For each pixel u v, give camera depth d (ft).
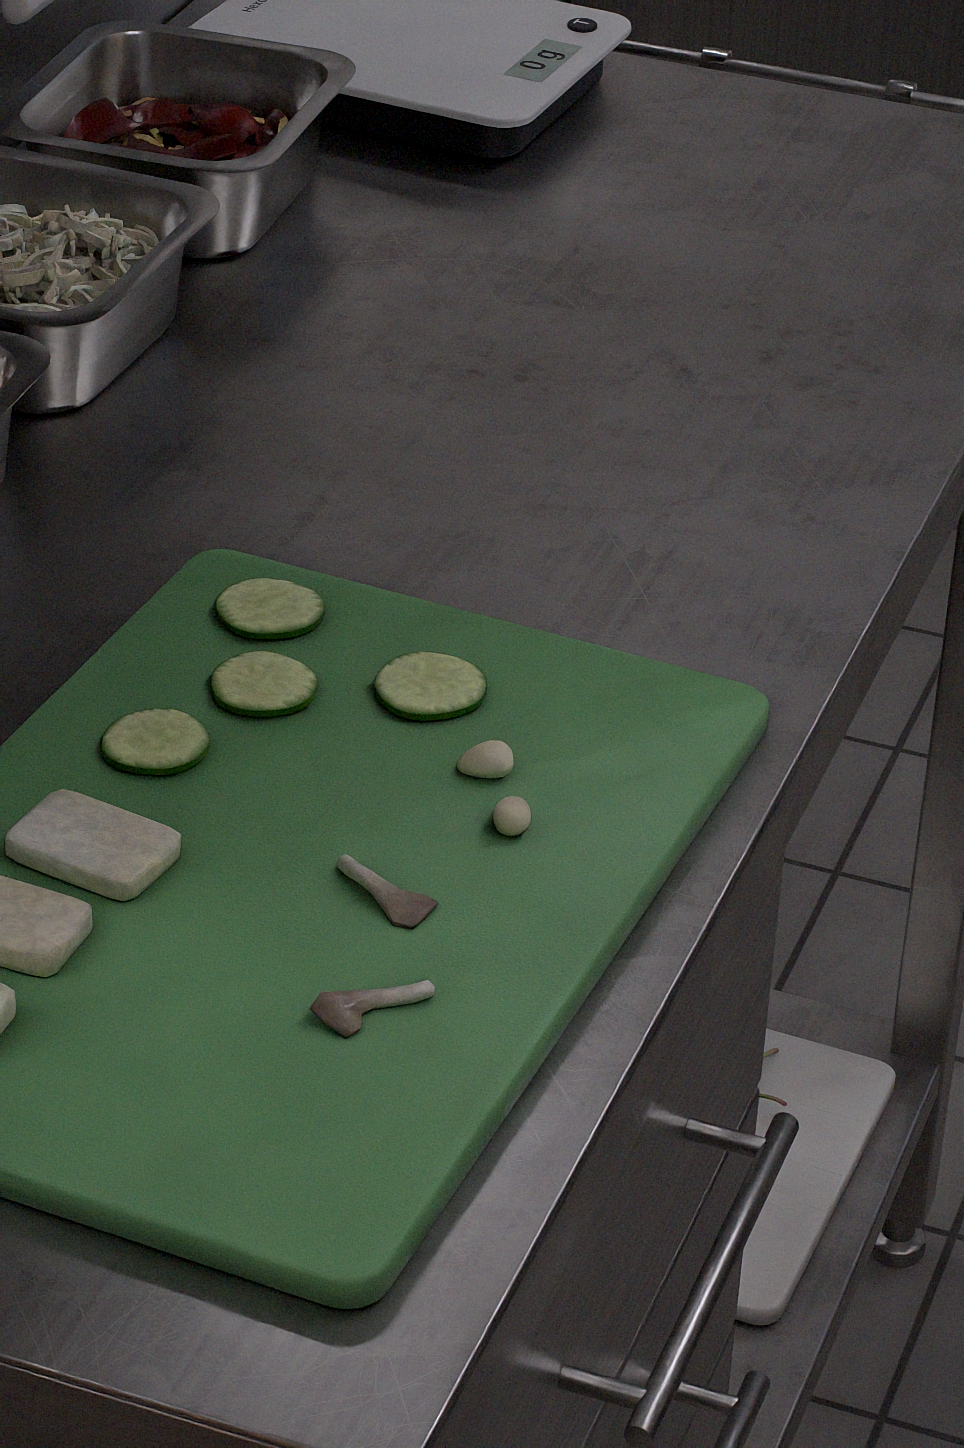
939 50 10.489
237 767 4.721
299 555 5.291
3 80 6.403
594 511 5.434
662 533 5.384
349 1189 4.011
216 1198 3.990
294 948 4.389
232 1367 3.832
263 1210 3.975
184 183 5.886
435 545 5.330
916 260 6.224
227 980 4.329
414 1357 3.855
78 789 4.665
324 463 5.531
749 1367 6.979
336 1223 3.961
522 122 6.405
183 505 5.405
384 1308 3.919
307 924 4.432
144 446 5.557
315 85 6.363
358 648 4.984
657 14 10.759
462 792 4.691
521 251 6.198
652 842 4.609
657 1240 4.796
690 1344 4.437
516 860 4.564
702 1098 4.872
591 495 5.476
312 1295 3.910
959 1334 7.977
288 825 4.612
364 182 6.417
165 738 4.739
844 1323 7.994
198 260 6.122
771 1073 7.682
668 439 5.637
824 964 9.127
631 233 6.276
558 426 5.661
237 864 4.535
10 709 4.909
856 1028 7.905
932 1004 7.726
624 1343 4.739
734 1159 5.217
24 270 5.624
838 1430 7.708
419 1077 4.184
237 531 5.344
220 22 6.725
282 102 6.420
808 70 10.675
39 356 5.346
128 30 6.434
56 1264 3.960
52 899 4.392
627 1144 4.371
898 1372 7.867
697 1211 5.049
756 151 6.595
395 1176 4.032
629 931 4.505
